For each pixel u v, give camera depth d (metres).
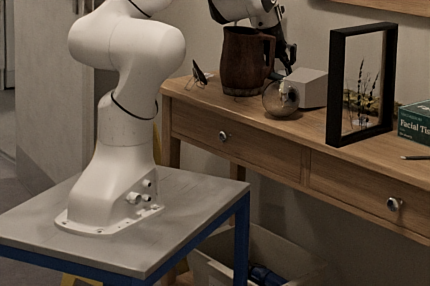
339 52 1.609
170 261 1.356
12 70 4.936
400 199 1.549
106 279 1.308
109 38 1.444
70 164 2.840
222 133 1.912
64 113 2.870
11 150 3.834
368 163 1.574
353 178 1.642
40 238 1.383
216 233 2.235
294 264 2.178
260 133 1.851
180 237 1.397
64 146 2.889
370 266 2.066
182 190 1.611
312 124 1.797
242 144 1.904
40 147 3.147
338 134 1.630
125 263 1.299
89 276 1.322
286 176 1.796
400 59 1.934
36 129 3.182
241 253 1.663
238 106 1.927
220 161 2.505
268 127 1.790
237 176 2.340
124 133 1.461
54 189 1.602
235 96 2.012
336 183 1.680
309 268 2.136
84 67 2.687
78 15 2.686
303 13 2.173
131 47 1.419
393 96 1.755
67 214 1.439
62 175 2.924
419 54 1.891
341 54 1.605
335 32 1.613
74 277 2.487
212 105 1.939
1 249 1.395
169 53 1.414
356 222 2.089
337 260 2.153
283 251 2.210
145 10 1.530
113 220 1.417
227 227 2.276
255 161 1.873
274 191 2.323
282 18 2.238
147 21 1.455
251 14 2.000
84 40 1.467
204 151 2.564
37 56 3.120
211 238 2.221
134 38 1.422
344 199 1.666
